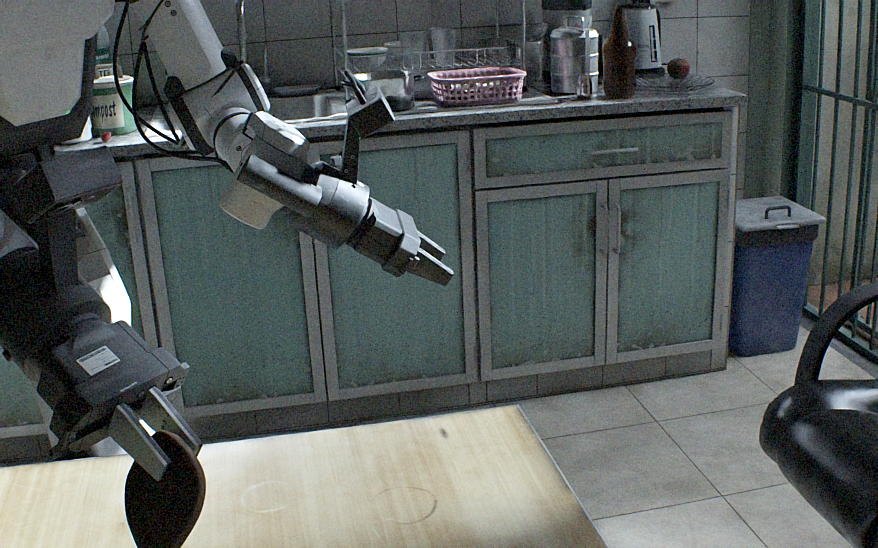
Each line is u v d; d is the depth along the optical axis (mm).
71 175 692
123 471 1037
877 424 1470
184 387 2572
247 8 2844
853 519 1307
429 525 924
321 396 2656
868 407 1550
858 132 3406
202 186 2415
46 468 1045
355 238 1197
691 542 2108
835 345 3041
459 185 2549
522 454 1044
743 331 2971
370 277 2582
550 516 929
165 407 746
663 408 2717
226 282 2506
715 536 2123
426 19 2963
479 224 2593
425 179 2529
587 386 2842
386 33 2953
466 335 2687
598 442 2557
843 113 3369
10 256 764
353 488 993
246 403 2618
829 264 3555
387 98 2485
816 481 1404
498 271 2652
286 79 2934
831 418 1476
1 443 2530
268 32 2879
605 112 2550
